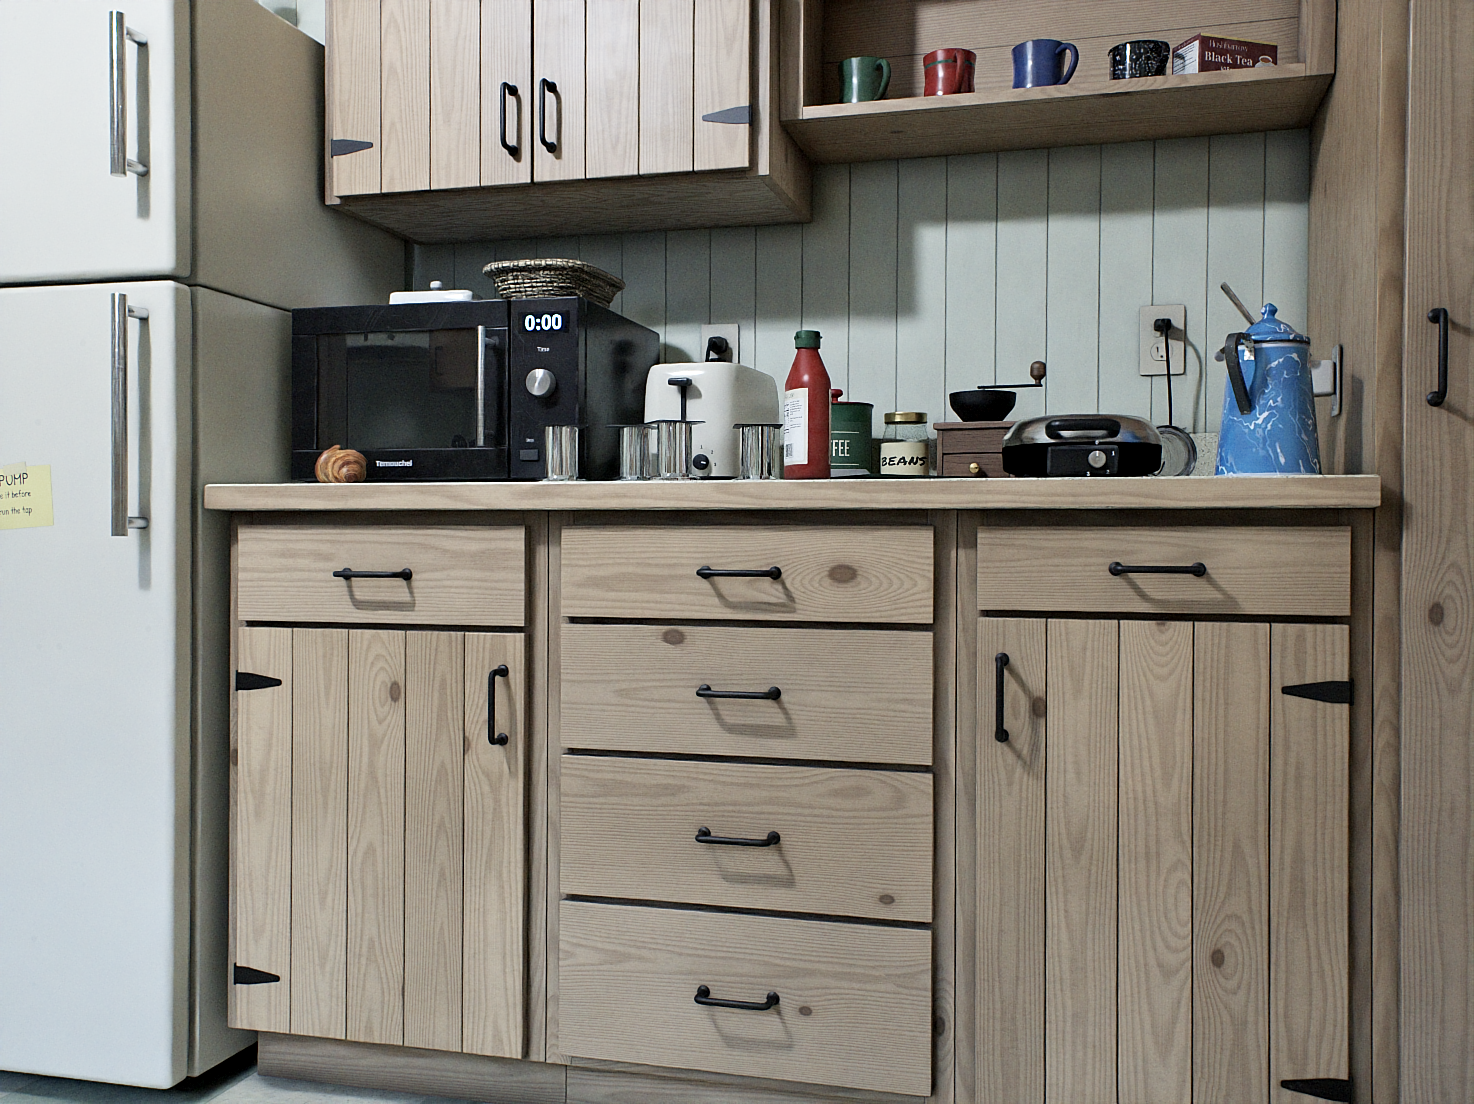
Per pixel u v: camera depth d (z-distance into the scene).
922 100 2.088
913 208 2.355
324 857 1.978
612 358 2.172
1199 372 2.231
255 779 2.008
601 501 1.832
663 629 1.837
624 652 1.852
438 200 2.264
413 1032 1.941
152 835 1.962
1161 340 2.240
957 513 1.758
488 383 2.072
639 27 2.129
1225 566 1.644
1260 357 1.670
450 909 1.924
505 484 1.870
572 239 2.525
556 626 1.900
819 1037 1.782
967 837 1.749
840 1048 1.775
